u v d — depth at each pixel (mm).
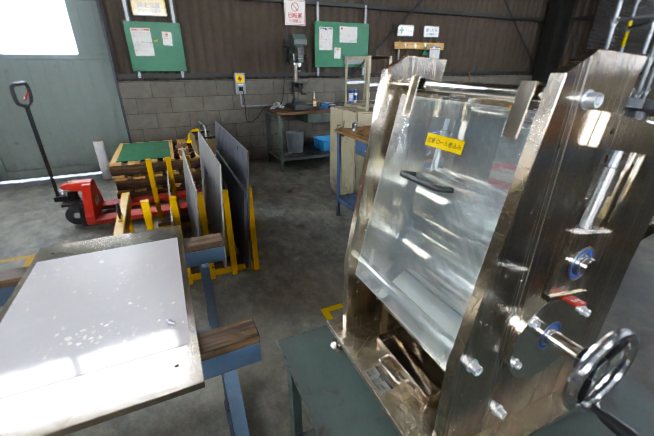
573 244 537
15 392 844
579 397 582
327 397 860
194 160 3825
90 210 3083
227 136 2592
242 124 5114
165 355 955
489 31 6467
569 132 439
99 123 4545
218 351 1014
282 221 3307
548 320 593
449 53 6269
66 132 4434
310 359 971
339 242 2917
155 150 4070
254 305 2154
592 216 551
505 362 606
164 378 885
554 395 766
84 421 778
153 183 2994
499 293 517
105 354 954
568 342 585
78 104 4376
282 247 2837
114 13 4110
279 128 4586
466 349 539
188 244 1591
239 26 4715
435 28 5837
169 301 1168
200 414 1483
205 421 1454
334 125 3607
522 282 533
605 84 433
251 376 1663
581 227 563
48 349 971
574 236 530
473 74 6675
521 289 540
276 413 1487
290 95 5248
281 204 3708
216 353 1013
